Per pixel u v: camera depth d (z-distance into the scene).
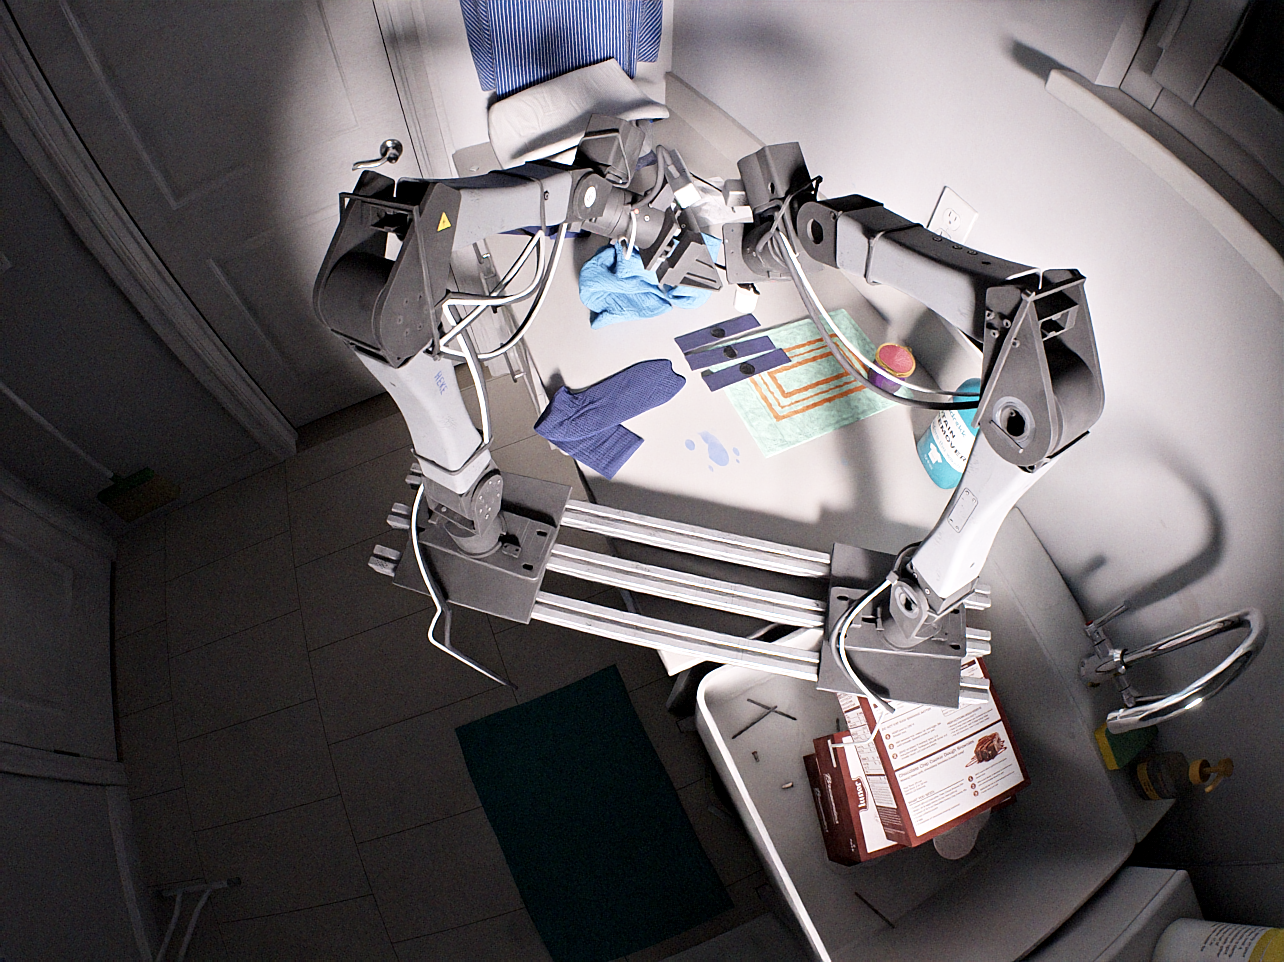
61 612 1.234
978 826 0.633
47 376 1.047
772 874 0.663
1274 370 0.333
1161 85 0.350
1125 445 0.556
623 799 1.325
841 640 0.580
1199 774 0.440
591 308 0.894
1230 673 0.313
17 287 0.819
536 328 0.907
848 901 0.751
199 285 1.241
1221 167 0.341
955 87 0.580
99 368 1.147
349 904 1.140
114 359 1.160
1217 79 0.285
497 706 1.448
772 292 0.954
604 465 0.772
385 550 0.680
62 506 1.379
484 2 0.884
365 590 1.604
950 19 0.523
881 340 0.903
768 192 0.509
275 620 1.542
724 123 1.130
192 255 1.160
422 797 1.312
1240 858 0.400
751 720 0.918
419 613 1.574
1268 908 0.330
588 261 0.894
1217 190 0.305
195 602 1.553
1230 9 0.228
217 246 1.185
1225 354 0.386
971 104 0.572
